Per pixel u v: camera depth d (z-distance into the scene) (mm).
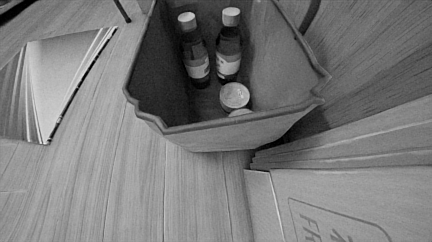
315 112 193
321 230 91
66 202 294
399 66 86
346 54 132
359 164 81
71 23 777
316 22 166
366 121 89
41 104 443
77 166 338
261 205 207
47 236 257
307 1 174
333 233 81
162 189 303
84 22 754
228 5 261
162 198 294
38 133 384
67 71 519
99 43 594
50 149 366
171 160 334
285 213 139
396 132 65
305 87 140
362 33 111
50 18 893
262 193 201
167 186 306
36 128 394
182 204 286
